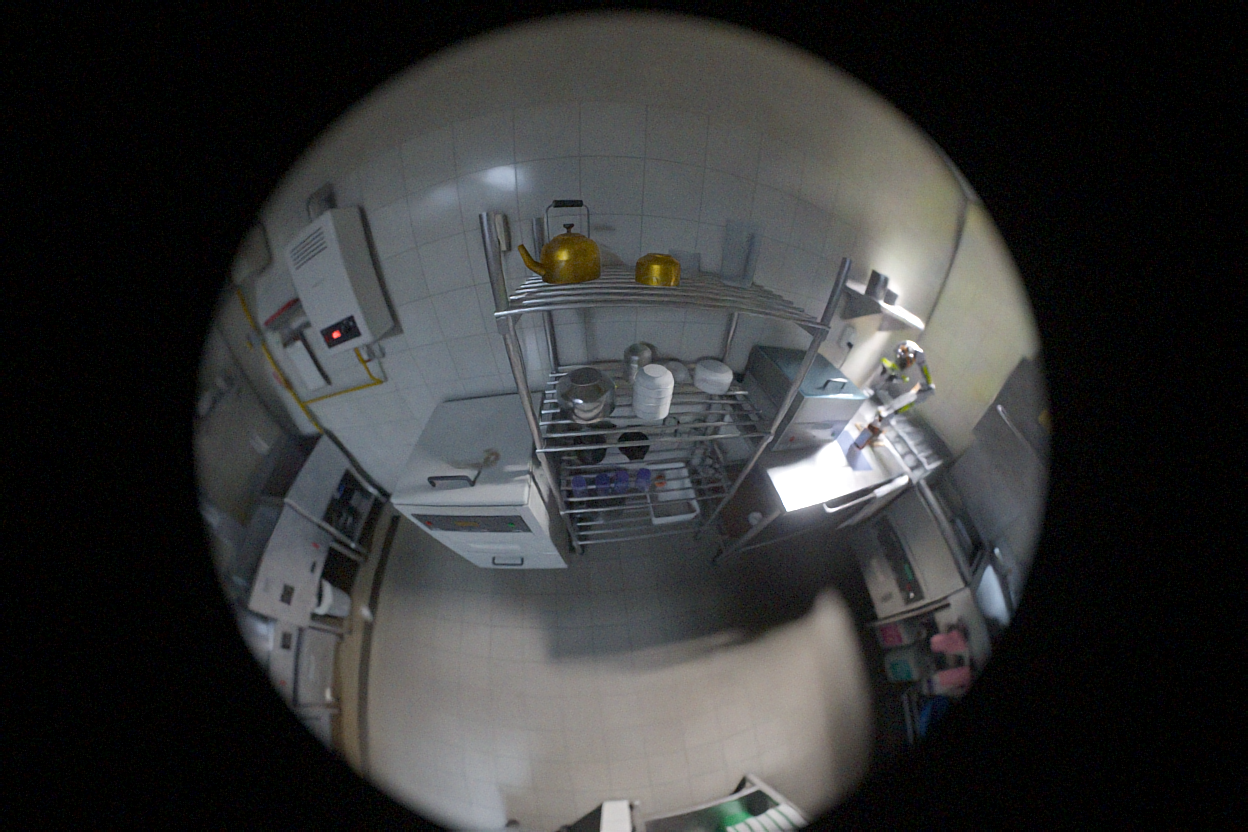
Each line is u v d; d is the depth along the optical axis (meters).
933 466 0.729
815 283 0.792
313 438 0.928
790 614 1.110
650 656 1.019
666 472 1.578
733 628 1.101
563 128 0.373
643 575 1.348
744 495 1.464
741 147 0.422
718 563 1.340
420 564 1.243
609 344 0.973
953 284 0.548
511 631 1.065
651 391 0.700
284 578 0.432
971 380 0.601
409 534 1.374
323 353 0.663
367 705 0.466
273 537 0.441
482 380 1.004
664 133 0.406
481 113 0.272
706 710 0.782
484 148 0.369
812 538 1.455
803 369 0.577
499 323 0.410
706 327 0.953
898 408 0.816
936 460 0.787
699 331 0.965
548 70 0.202
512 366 0.485
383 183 0.323
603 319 0.890
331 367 0.729
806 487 0.801
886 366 0.763
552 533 0.987
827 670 0.803
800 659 0.900
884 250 0.605
